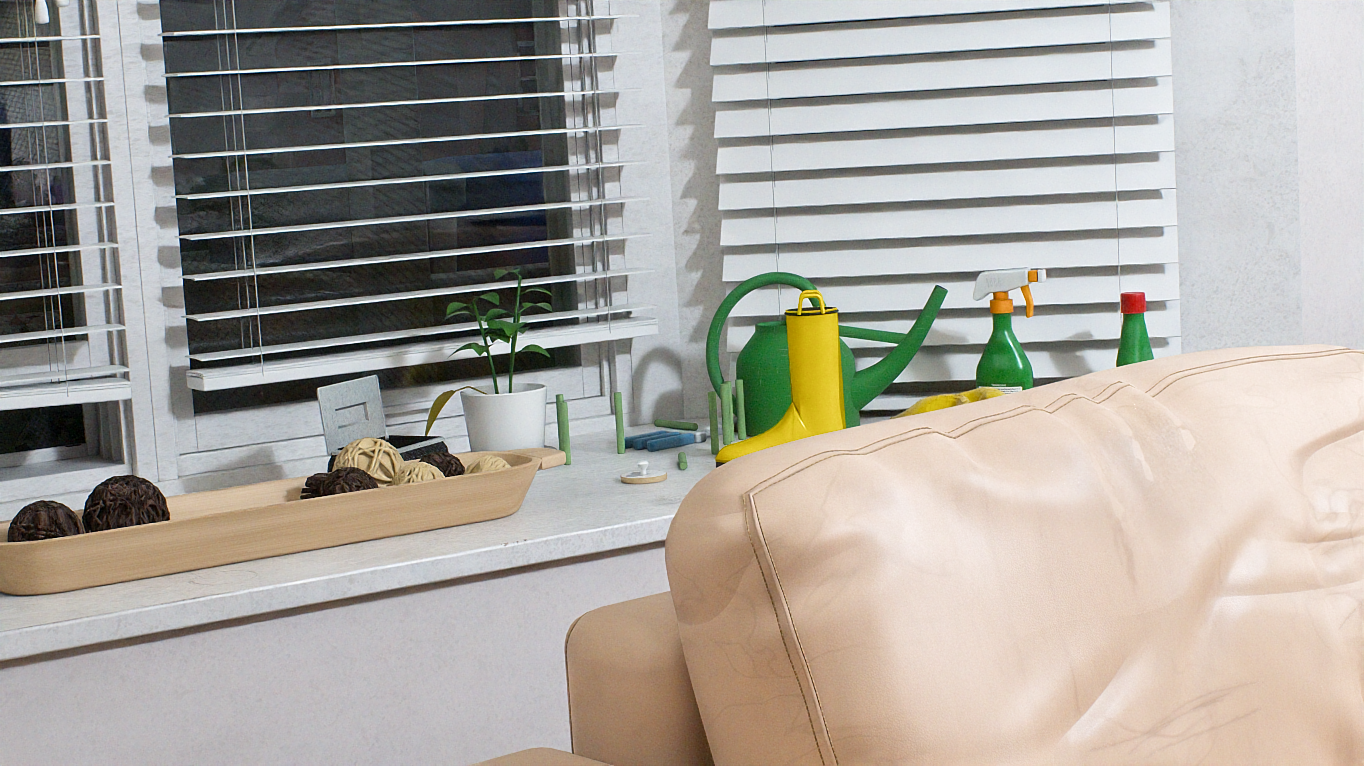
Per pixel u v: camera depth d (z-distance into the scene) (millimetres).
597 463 3163
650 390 3518
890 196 3394
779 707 1656
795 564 1659
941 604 1691
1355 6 3361
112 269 3059
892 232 3401
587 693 1826
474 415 3112
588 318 3484
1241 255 3351
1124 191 3354
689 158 3500
